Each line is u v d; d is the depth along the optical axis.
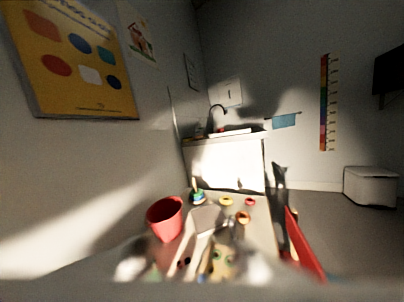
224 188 0.794
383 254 0.668
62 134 0.345
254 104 1.391
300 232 0.365
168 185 0.740
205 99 1.507
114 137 0.474
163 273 0.353
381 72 0.885
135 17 0.616
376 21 0.880
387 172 0.907
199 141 0.799
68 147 0.354
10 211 0.263
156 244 0.454
